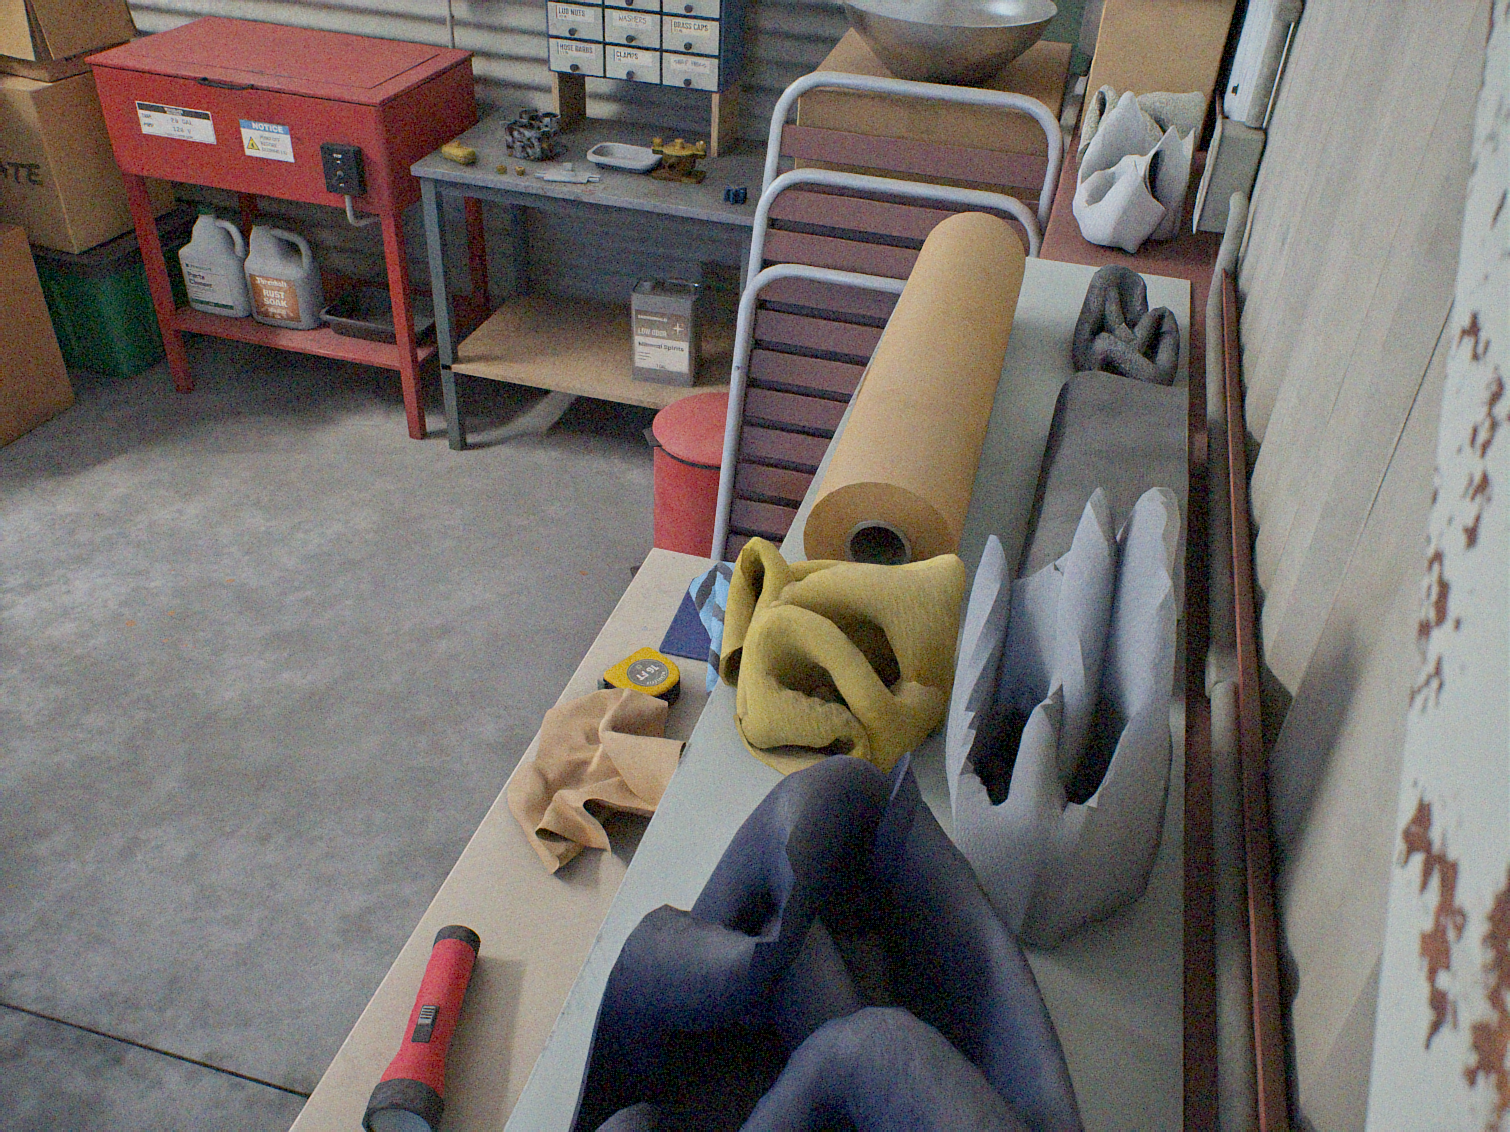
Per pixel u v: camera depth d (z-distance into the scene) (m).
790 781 0.566
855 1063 0.412
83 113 3.293
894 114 1.935
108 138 3.381
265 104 2.975
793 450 2.053
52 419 3.415
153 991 2.014
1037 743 0.617
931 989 0.578
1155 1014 0.653
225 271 3.397
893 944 0.606
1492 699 0.196
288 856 2.244
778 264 2.006
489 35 3.317
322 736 2.489
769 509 2.091
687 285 3.134
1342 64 0.946
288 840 2.273
